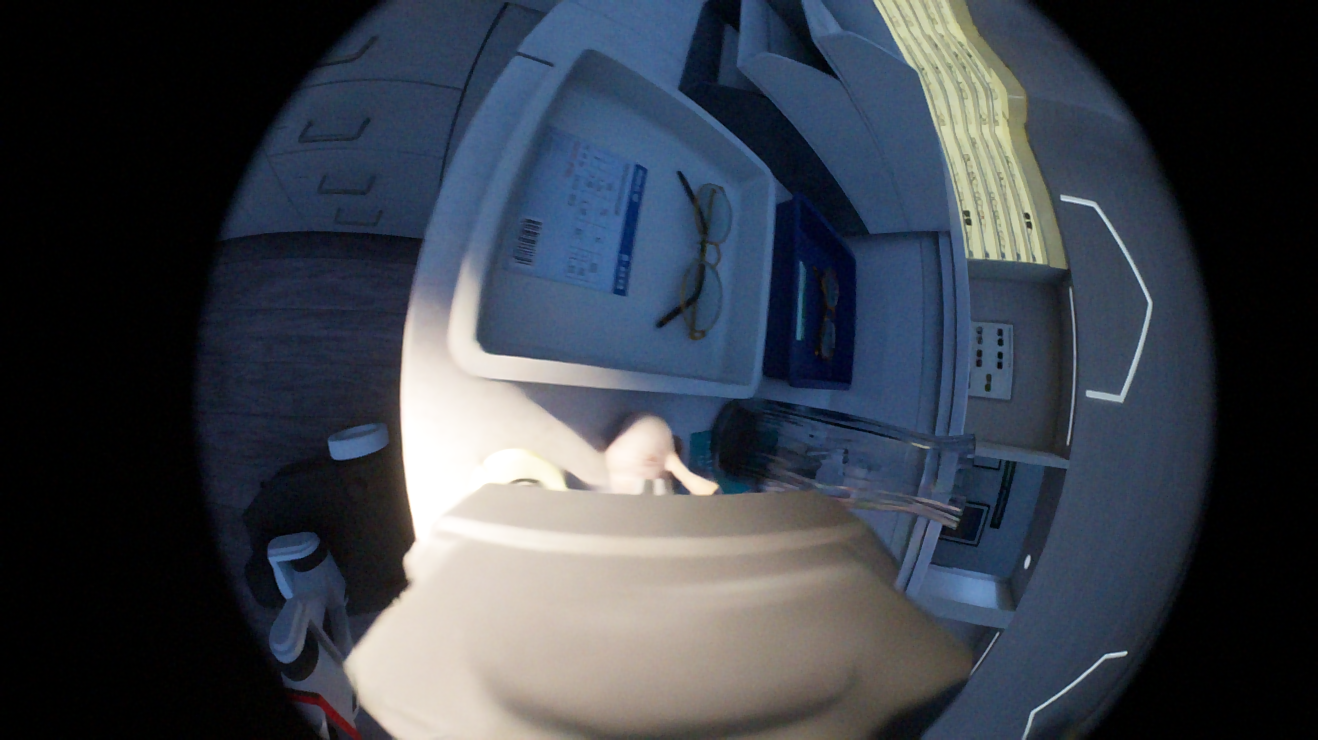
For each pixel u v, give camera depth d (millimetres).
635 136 173
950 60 870
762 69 151
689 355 240
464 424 131
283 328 277
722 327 263
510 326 142
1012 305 1470
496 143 112
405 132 186
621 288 189
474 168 108
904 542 393
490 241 99
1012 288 1454
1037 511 1298
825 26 129
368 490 439
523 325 147
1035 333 1356
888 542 410
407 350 105
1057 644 659
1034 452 1244
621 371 156
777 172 301
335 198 222
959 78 902
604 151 159
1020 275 1330
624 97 147
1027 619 945
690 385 194
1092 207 623
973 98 914
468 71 140
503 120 109
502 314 138
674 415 241
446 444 124
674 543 53
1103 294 732
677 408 243
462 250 117
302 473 296
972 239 1518
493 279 131
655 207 198
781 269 297
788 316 293
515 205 130
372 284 515
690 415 254
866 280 445
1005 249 1351
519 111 114
